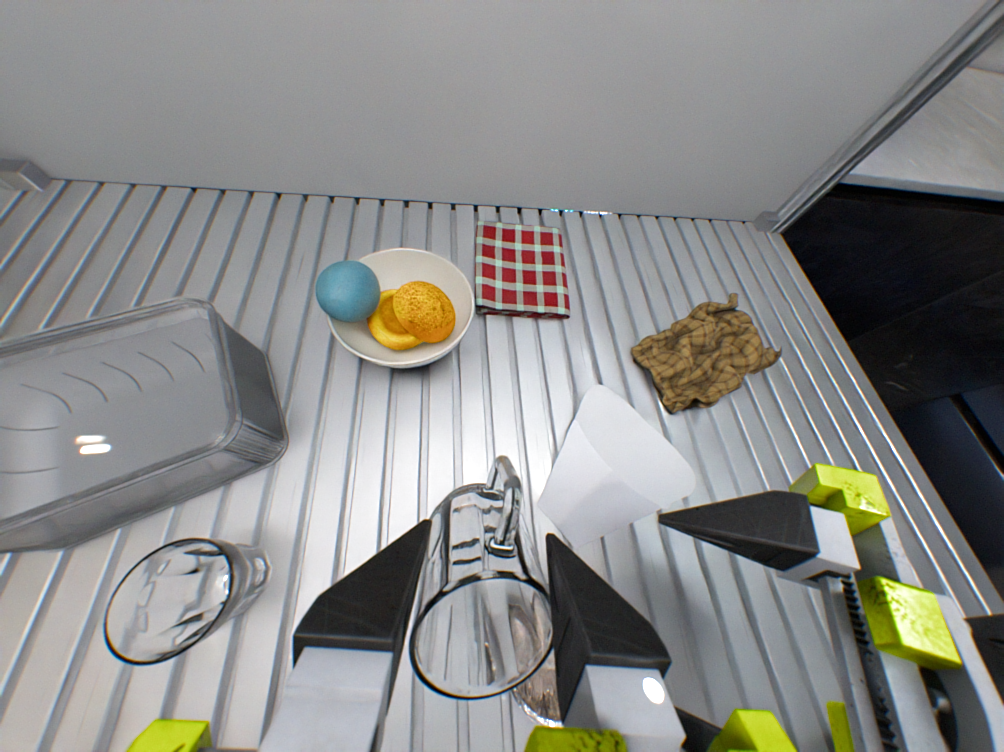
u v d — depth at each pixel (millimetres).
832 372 493
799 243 768
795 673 317
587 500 348
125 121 390
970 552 399
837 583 138
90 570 276
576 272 508
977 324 962
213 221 448
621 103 422
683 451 402
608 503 348
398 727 262
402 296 335
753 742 80
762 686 309
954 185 641
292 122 407
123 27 320
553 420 395
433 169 478
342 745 69
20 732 233
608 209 572
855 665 121
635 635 97
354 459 354
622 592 326
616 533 349
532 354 430
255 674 263
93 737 237
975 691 97
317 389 369
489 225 508
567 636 107
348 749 69
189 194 466
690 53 381
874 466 432
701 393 420
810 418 451
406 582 103
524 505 349
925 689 109
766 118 456
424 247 483
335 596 93
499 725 271
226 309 395
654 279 524
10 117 376
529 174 499
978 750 95
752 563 356
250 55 347
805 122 467
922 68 414
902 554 133
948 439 1019
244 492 316
